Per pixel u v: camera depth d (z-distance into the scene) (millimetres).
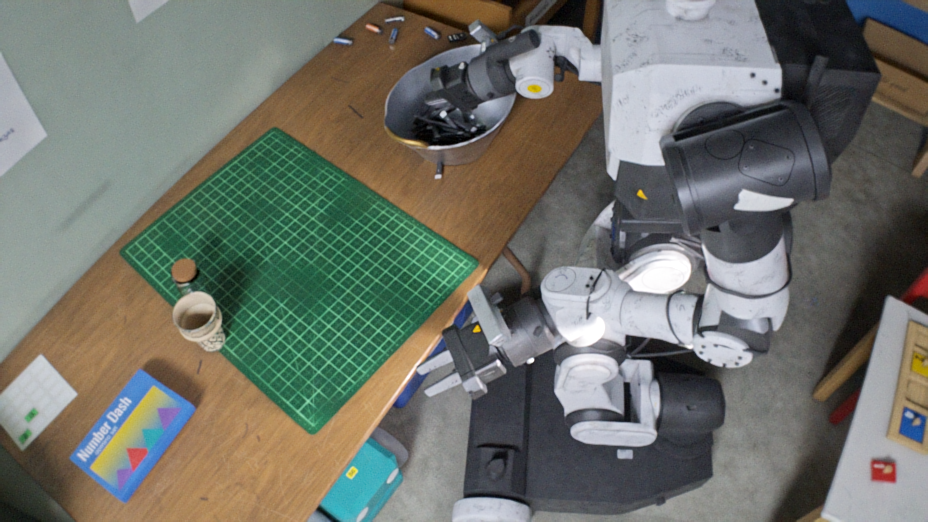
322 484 1069
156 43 1218
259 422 1129
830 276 2172
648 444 1696
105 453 1049
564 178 2422
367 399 1152
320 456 1096
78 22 1041
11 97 988
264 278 1289
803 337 2045
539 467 1670
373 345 1207
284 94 1587
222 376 1177
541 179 1423
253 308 1252
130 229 1367
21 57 973
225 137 1510
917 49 2424
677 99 688
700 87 679
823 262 2205
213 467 1083
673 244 1003
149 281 1289
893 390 1406
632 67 711
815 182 587
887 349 1465
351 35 1709
